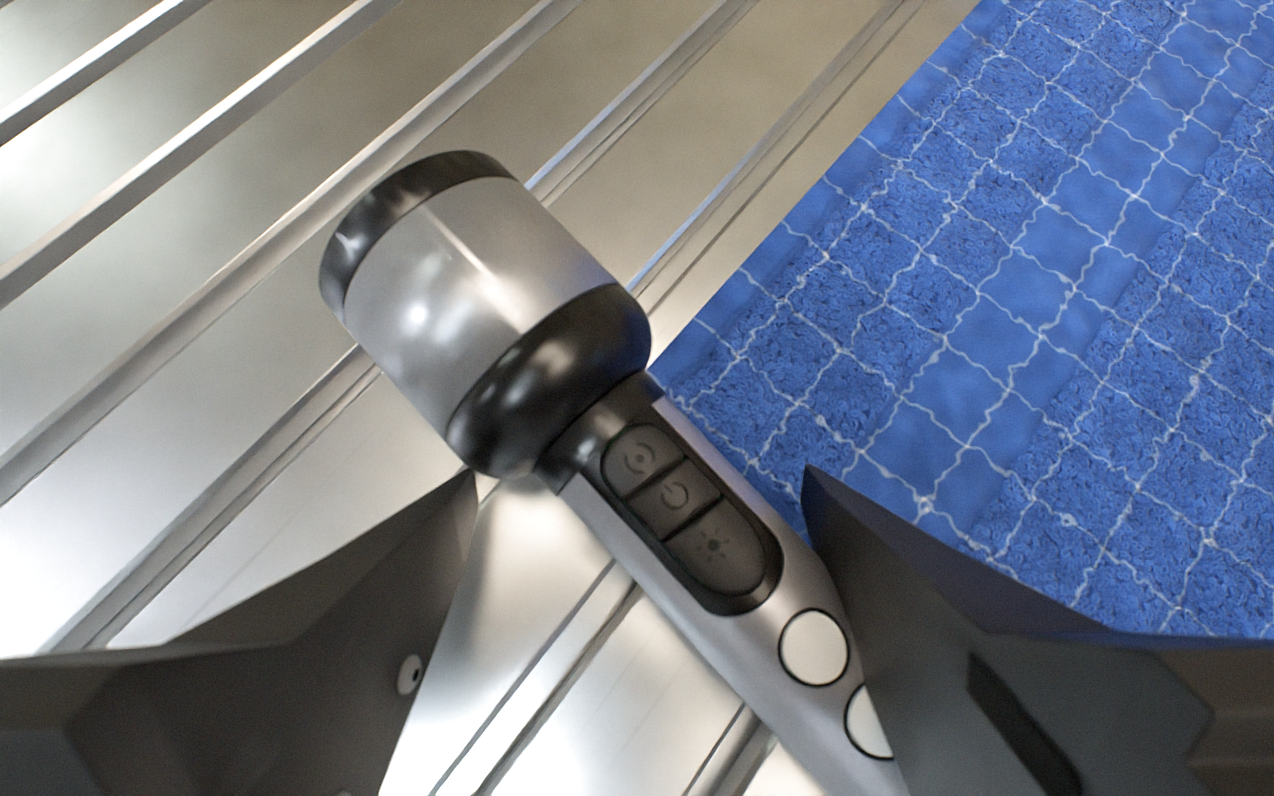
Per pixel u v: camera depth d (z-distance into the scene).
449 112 0.183
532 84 0.177
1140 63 0.188
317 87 0.172
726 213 0.181
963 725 0.075
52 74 0.169
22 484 0.145
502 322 0.099
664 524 0.103
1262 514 0.145
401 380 0.110
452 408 0.103
